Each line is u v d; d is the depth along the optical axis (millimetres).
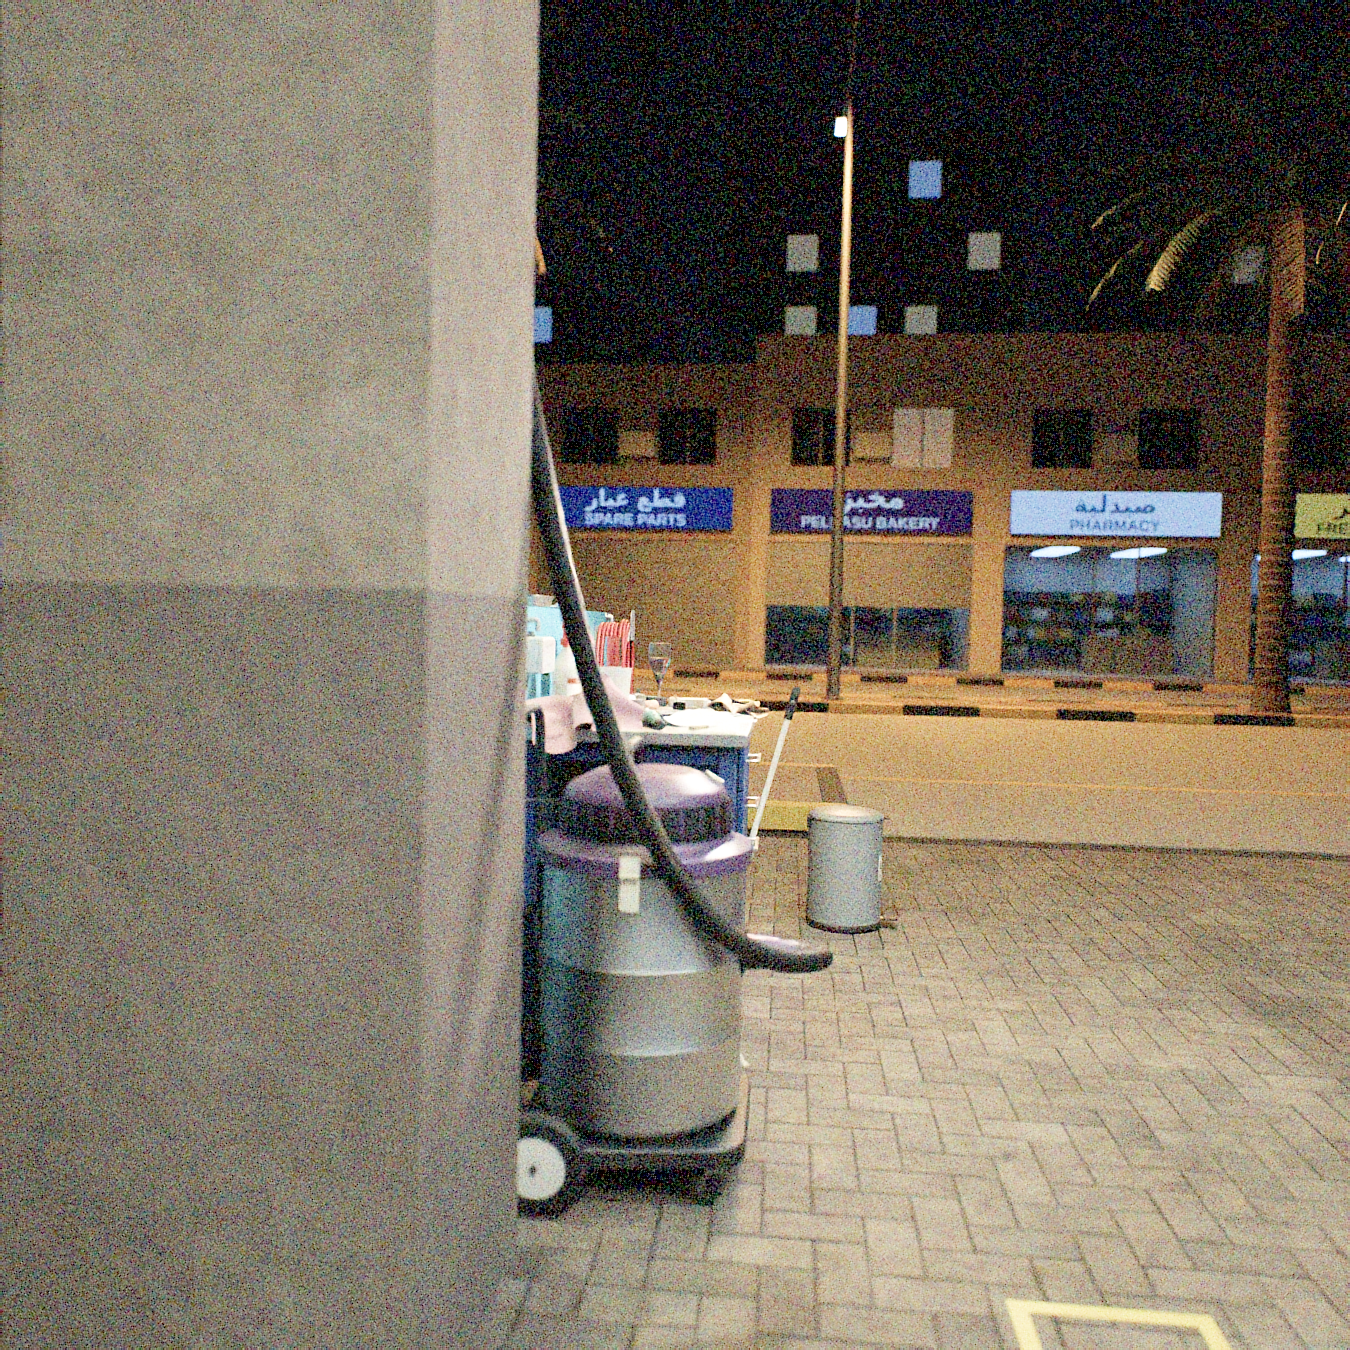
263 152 1484
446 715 1581
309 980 1520
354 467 1487
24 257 1524
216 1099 1540
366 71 1466
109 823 1541
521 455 1978
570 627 2106
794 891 4974
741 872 2352
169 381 1509
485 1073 1846
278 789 1515
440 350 1510
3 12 1514
